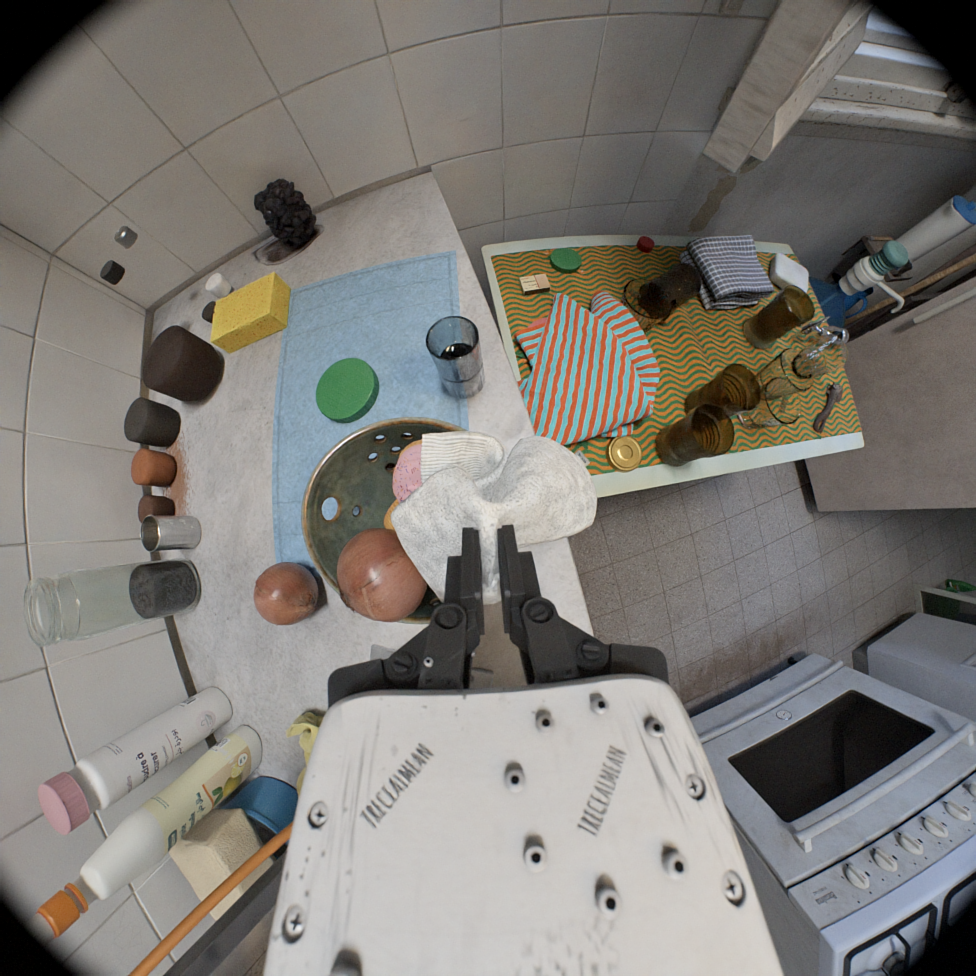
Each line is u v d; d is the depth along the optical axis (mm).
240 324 316
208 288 332
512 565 110
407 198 358
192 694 330
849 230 564
